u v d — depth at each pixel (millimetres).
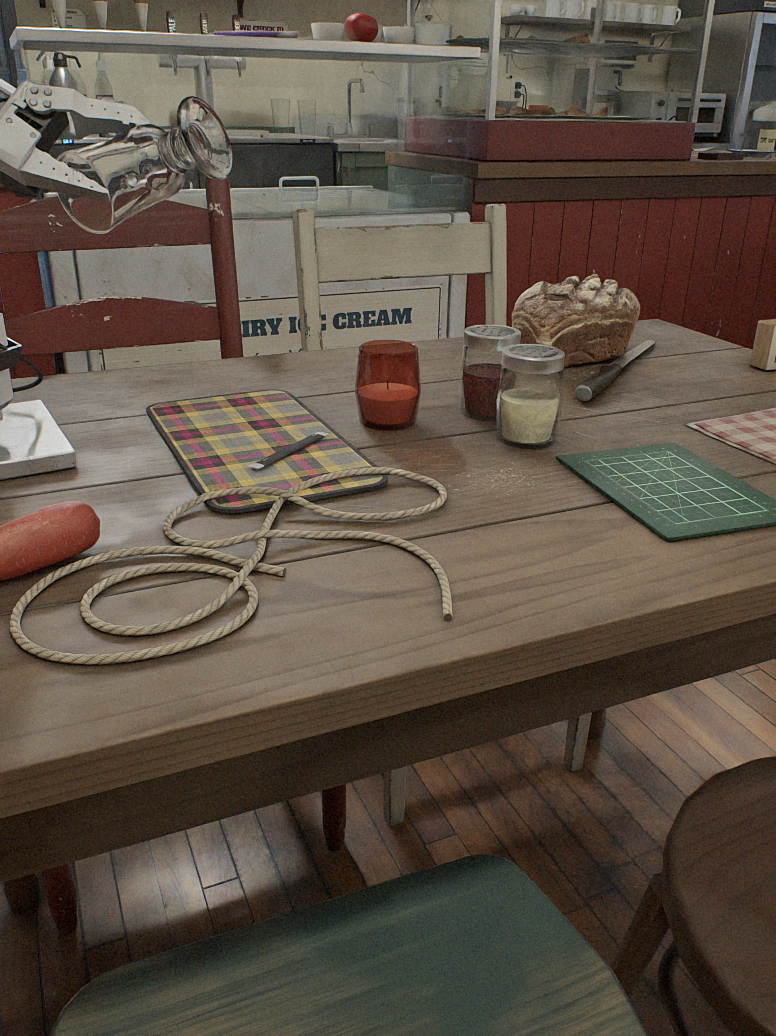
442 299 2338
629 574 621
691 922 710
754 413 943
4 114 656
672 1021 794
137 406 945
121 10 3781
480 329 909
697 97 2457
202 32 3665
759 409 971
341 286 2209
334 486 743
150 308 1280
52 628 546
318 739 575
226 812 569
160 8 3837
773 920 714
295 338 2216
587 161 2393
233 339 1328
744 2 4380
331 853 1344
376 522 693
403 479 773
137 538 661
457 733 626
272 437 850
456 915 715
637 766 1532
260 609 571
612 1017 634
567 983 660
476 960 677
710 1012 1114
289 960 675
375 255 1415
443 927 704
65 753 443
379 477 763
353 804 1439
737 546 664
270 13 4021
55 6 1911
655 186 2497
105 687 492
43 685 493
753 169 2599
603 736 1604
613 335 1112
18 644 530
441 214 2246
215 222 1269
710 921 711
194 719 468
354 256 1402
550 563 635
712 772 1521
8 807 440
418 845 1361
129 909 1244
